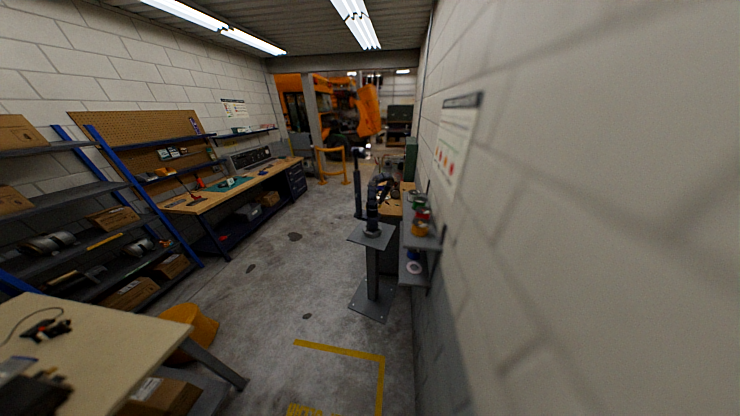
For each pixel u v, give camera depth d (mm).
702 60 149
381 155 7869
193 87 2515
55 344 887
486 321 441
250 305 1949
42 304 1072
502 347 374
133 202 2020
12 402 640
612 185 205
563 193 265
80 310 1037
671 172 161
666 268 160
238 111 3227
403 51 3310
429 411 893
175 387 1099
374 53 3393
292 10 1943
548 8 319
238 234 2801
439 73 1281
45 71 1472
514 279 355
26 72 1398
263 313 1871
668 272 158
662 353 158
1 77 1312
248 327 1753
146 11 1922
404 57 3353
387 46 3093
